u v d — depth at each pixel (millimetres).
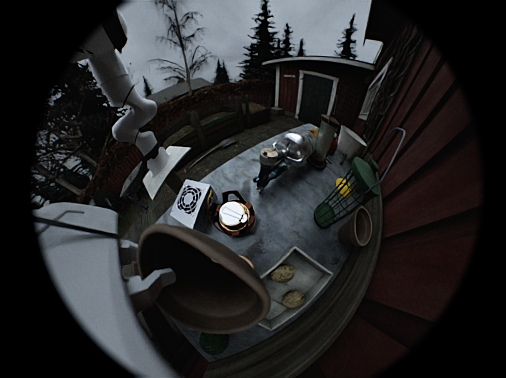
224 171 359
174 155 408
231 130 1968
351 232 142
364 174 88
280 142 267
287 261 192
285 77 1754
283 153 246
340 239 195
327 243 209
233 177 343
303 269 173
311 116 2417
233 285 71
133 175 888
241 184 327
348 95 908
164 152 355
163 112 1135
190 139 1404
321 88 1359
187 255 81
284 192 311
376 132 242
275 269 155
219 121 1606
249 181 334
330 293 84
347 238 159
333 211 254
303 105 2307
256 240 233
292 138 241
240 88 2281
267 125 2385
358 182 101
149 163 269
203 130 1494
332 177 346
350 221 163
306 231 240
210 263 101
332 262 166
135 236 593
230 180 336
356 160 108
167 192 1260
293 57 784
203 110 1739
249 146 1813
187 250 83
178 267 55
